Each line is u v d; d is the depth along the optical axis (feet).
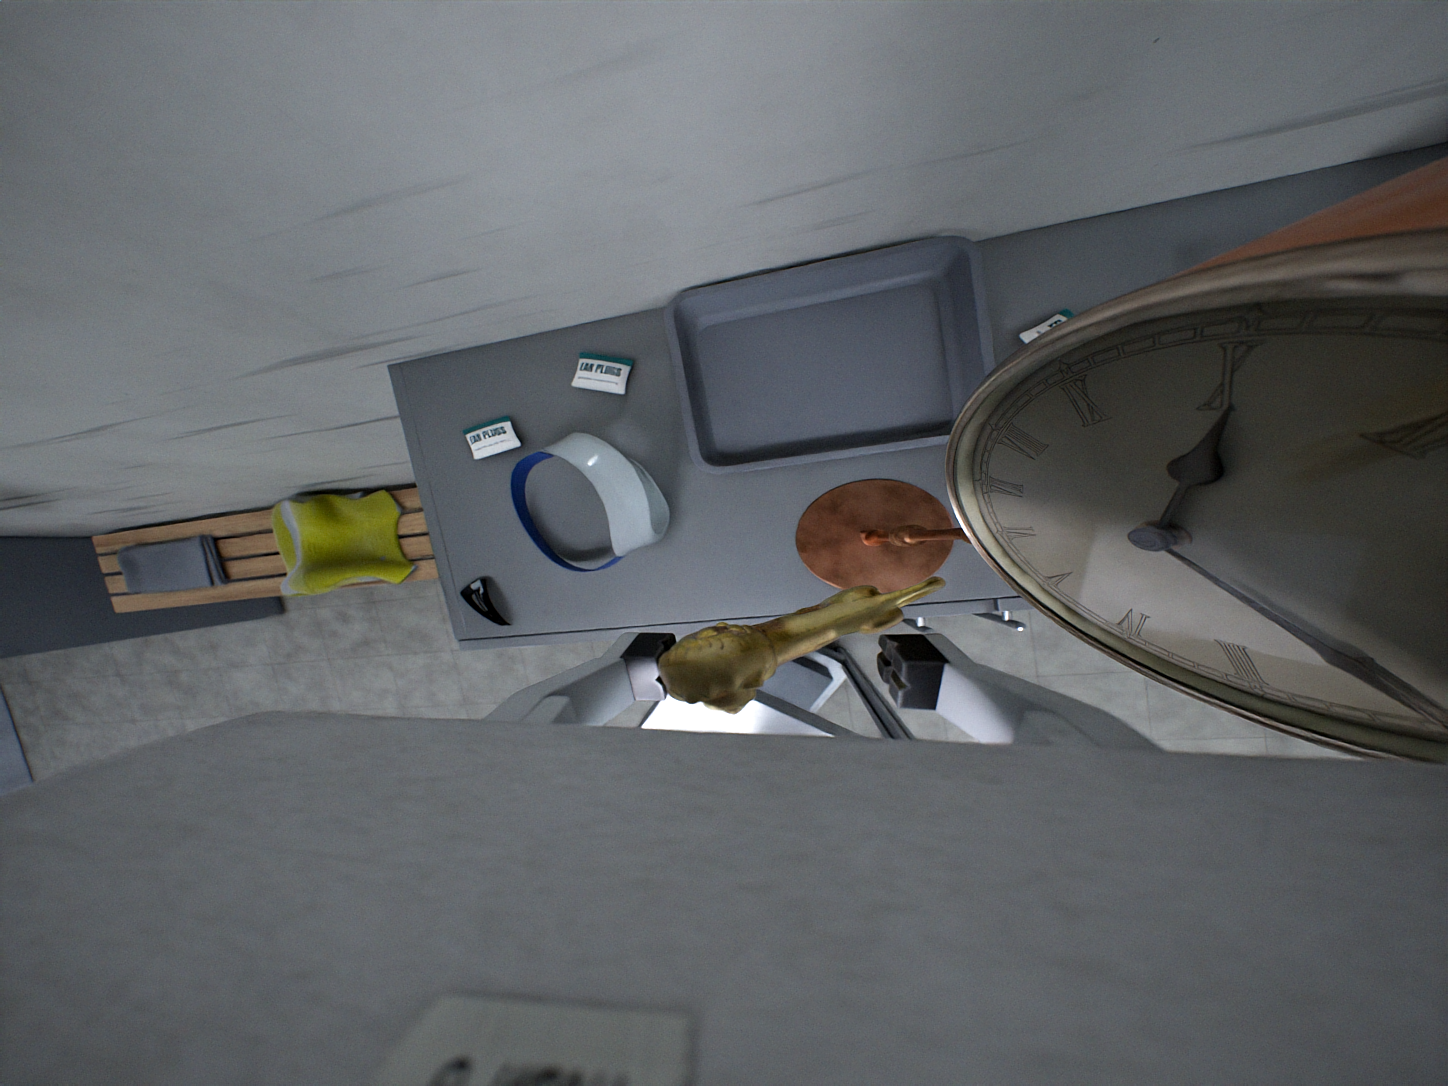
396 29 0.516
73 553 3.517
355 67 0.549
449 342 1.218
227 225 0.760
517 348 1.226
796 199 0.840
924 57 0.609
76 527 3.196
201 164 0.650
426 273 0.933
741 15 0.538
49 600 3.359
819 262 0.987
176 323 1.009
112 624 3.655
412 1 0.492
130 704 5.489
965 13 0.562
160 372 1.212
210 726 0.186
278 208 0.738
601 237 0.884
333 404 1.545
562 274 0.984
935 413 1.064
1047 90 0.676
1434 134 0.849
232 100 0.571
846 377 1.087
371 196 0.734
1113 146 0.796
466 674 4.642
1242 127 0.785
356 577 2.759
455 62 0.555
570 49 0.555
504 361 1.236
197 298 0.934
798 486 1.146
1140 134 0.776
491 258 0.909
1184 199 0.945
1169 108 0.730
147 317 0.978
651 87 0.610
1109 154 0.813
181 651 5.249
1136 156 0.824
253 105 0.579
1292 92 0.725
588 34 0.541
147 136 0.603
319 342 1.149
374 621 4.752
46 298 0.887
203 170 0.659
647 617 1.258
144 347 1.088
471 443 1.241
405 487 3.044
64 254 0.784
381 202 0.747
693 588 1.225
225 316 1.003
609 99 0.620
